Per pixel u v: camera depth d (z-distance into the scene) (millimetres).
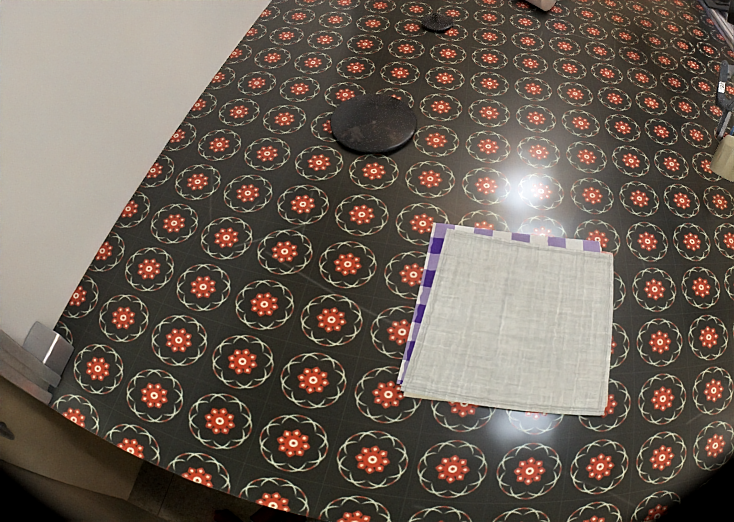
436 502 270
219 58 763
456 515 257
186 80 667
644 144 609
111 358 371
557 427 317
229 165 599
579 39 833
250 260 485
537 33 849
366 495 279
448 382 366
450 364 382
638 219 505
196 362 382
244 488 279
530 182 568
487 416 337
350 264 484
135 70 541
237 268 476
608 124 647
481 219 527
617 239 486
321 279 468
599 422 311
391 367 386
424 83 733
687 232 477
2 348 270
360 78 745
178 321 417
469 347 395
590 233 498
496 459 299
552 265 464
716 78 730
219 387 362
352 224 527
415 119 656
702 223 484
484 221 524
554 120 659
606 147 610
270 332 416
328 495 278
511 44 819
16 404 402
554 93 709
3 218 332
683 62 773
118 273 457
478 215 532
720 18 882
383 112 666
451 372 375
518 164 594
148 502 688
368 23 877
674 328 377
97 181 479
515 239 497
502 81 735
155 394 347
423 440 323
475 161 601
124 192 533
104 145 490
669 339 368
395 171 591
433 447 316
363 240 509
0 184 331
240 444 316
